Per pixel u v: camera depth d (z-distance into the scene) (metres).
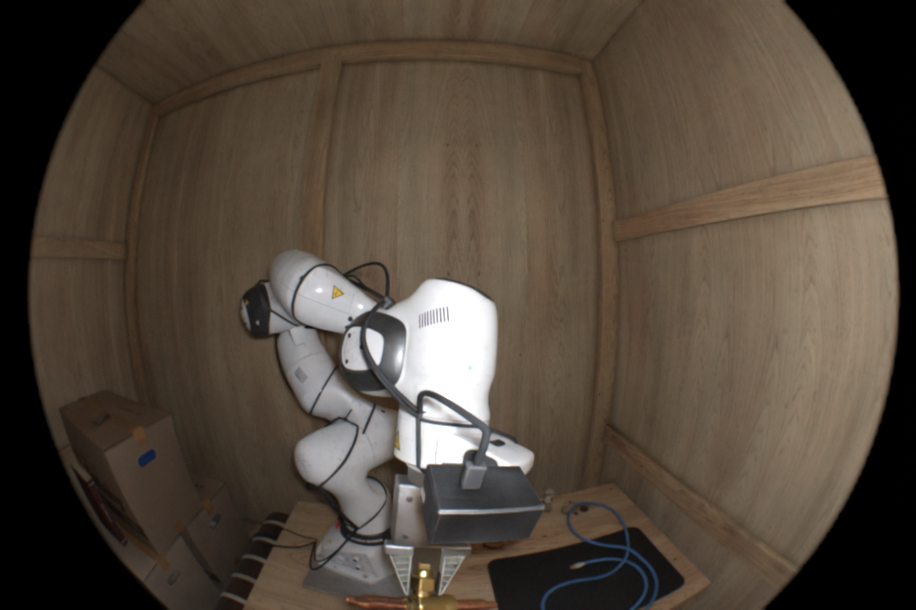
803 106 0.241
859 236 0.183
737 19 0.294
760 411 0.429
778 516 0.272
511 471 0.193
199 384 0.946
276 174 0.953
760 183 0.414
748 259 0.493
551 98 1.043
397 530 0.244
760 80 0.330
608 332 1.063
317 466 0.435
